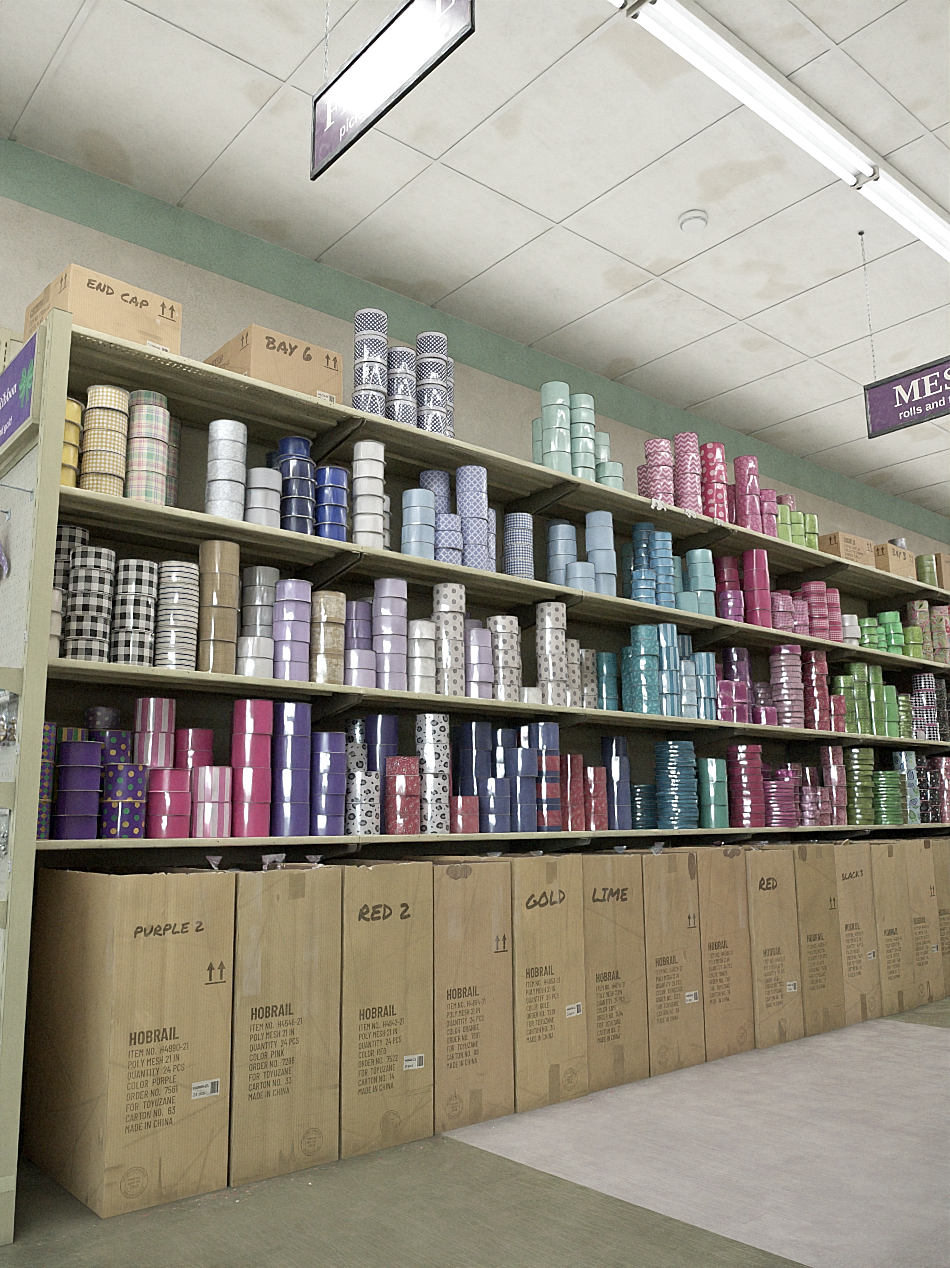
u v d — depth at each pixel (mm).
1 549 2580
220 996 2468
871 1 2853
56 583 2844
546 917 3194
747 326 4755
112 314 2986
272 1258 2005
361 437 3689
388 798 3381
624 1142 2722
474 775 3755
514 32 2964
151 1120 2316
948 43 3010
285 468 3300
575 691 4153
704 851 3787
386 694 3344
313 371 3426
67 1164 2406
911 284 4395
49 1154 2506
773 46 3025
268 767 3057
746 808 4673
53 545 2354
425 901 2902
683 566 5277
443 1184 2419
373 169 3587
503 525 4454
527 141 3449
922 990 4687
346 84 2201
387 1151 2671
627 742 4786
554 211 3851
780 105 3142
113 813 2737
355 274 4279
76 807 2657
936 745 6064
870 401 3884
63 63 3055
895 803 5452
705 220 3862
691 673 4480
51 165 3471
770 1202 2271
